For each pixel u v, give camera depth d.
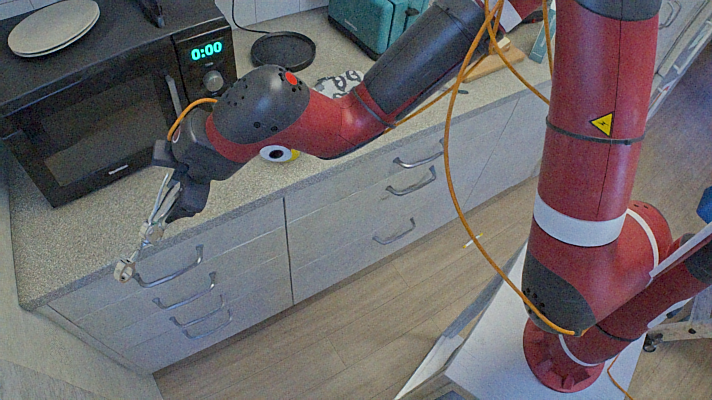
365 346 1.567
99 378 0.869
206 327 1.221
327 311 1.637
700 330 1.356
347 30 1.171
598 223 0.367
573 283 0.410
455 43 0.469
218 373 1.440
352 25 1.130
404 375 1.511
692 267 0.419
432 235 1.893
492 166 1.546
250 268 1.087
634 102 0.308
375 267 1.772
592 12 0.288
